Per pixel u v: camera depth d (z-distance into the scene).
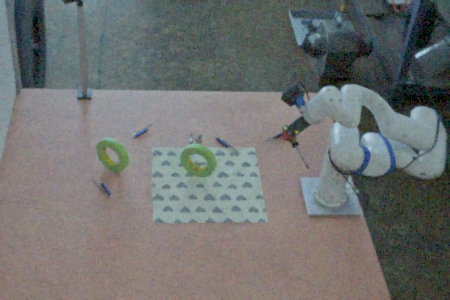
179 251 2.335
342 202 2.534
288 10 5.166
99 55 4.533
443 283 3.321
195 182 2.589
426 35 4.499
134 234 2.376
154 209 2.469
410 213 3.660
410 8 4.474
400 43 4.624
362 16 4.908
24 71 3.539
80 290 2.184
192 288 2.224
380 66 4.694
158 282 2.231
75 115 2.830
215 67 4.533
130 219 2.426
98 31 4.748
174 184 2.572
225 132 2.824
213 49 4.691
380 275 2.324
